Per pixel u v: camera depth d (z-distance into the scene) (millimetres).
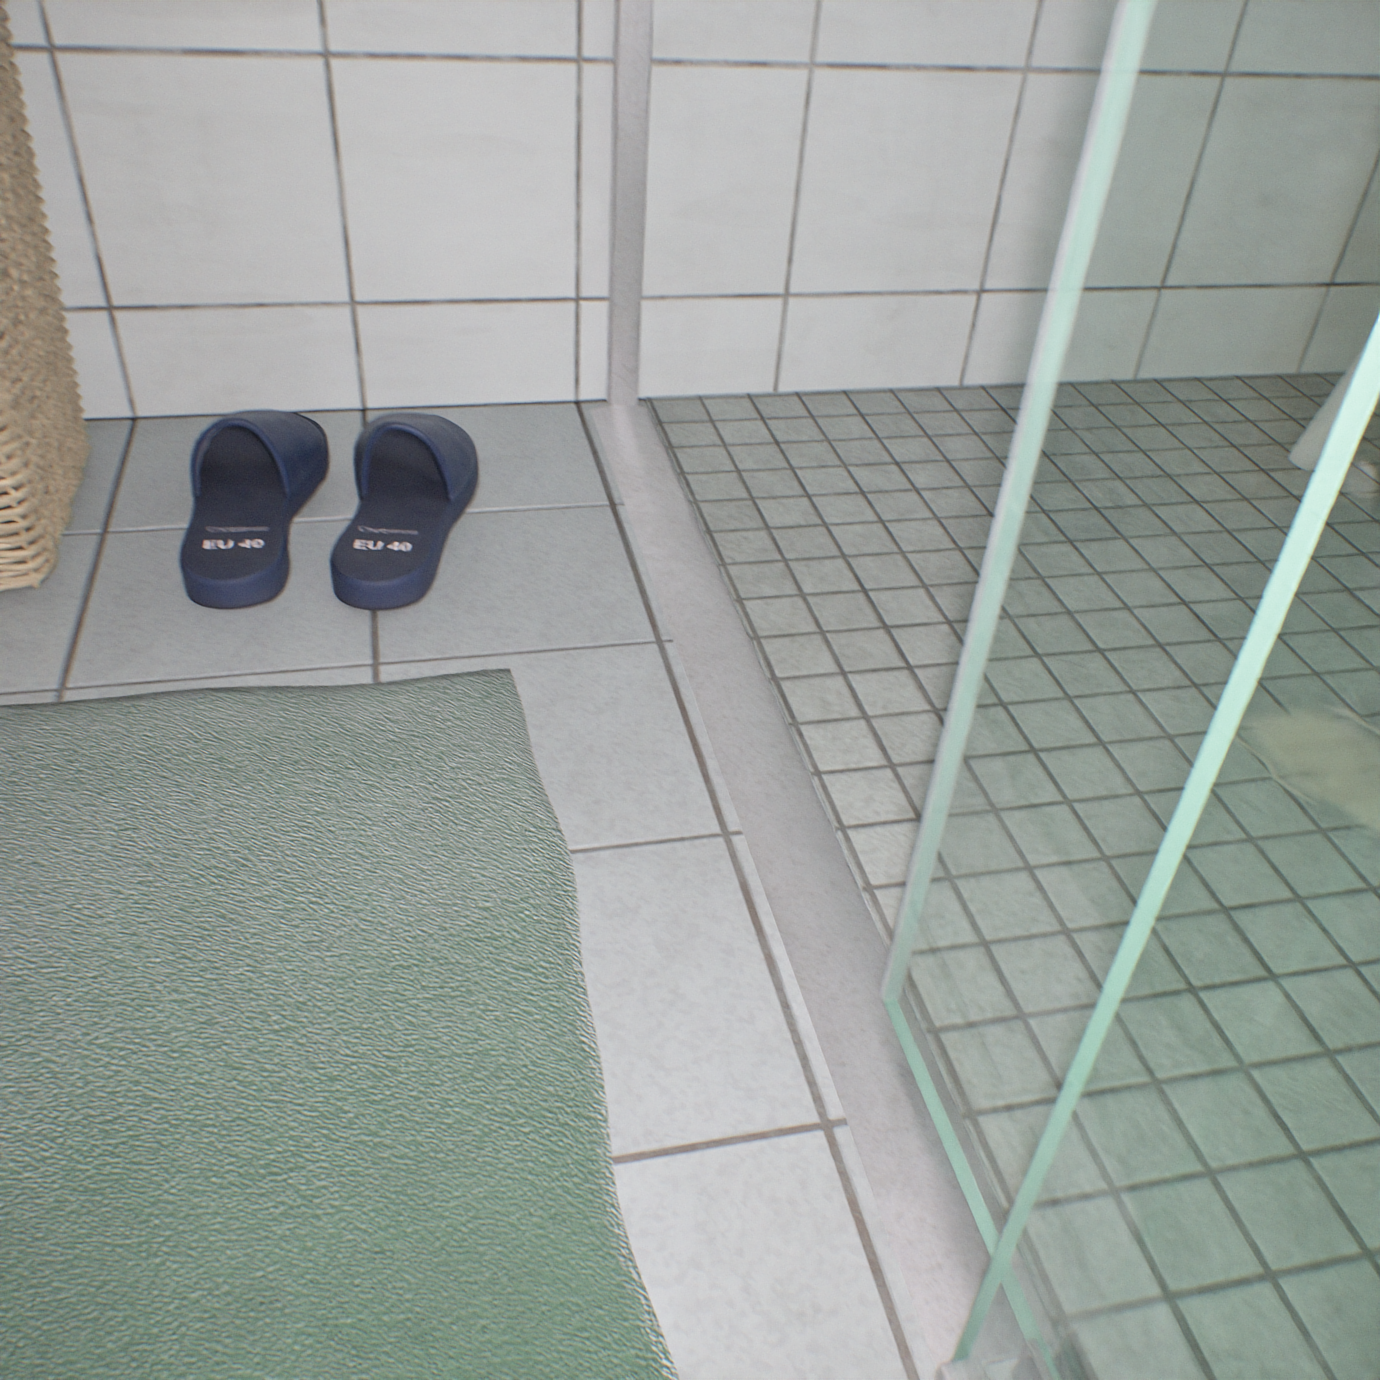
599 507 1049
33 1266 514
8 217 843
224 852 703
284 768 760
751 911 704
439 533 951
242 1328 500
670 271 1149
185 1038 605
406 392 1164
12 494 850
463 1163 561
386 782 757
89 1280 511
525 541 998
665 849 736
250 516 952
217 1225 533
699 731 824
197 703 798
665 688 858
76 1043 599
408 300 1115
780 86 1071
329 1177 553
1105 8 1092
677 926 689
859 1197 569
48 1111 570
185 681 831
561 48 1015
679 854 733
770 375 1236
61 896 670
